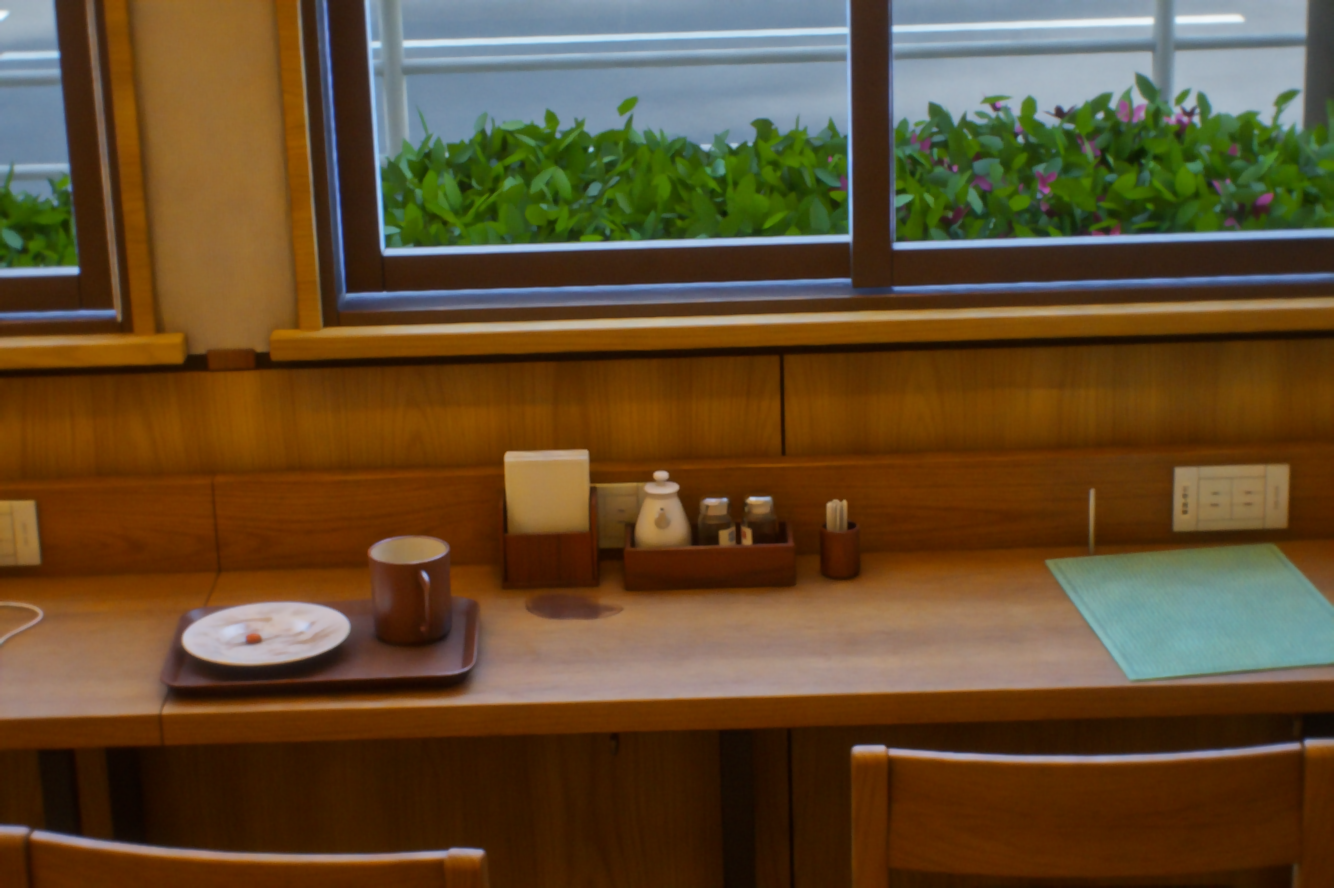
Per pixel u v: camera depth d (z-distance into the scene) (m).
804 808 3.251
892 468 3.095
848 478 3.099
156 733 2.770
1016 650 2.847
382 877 2.279
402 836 3.261
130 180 3.021
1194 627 2.881
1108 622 2.901
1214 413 3.111
